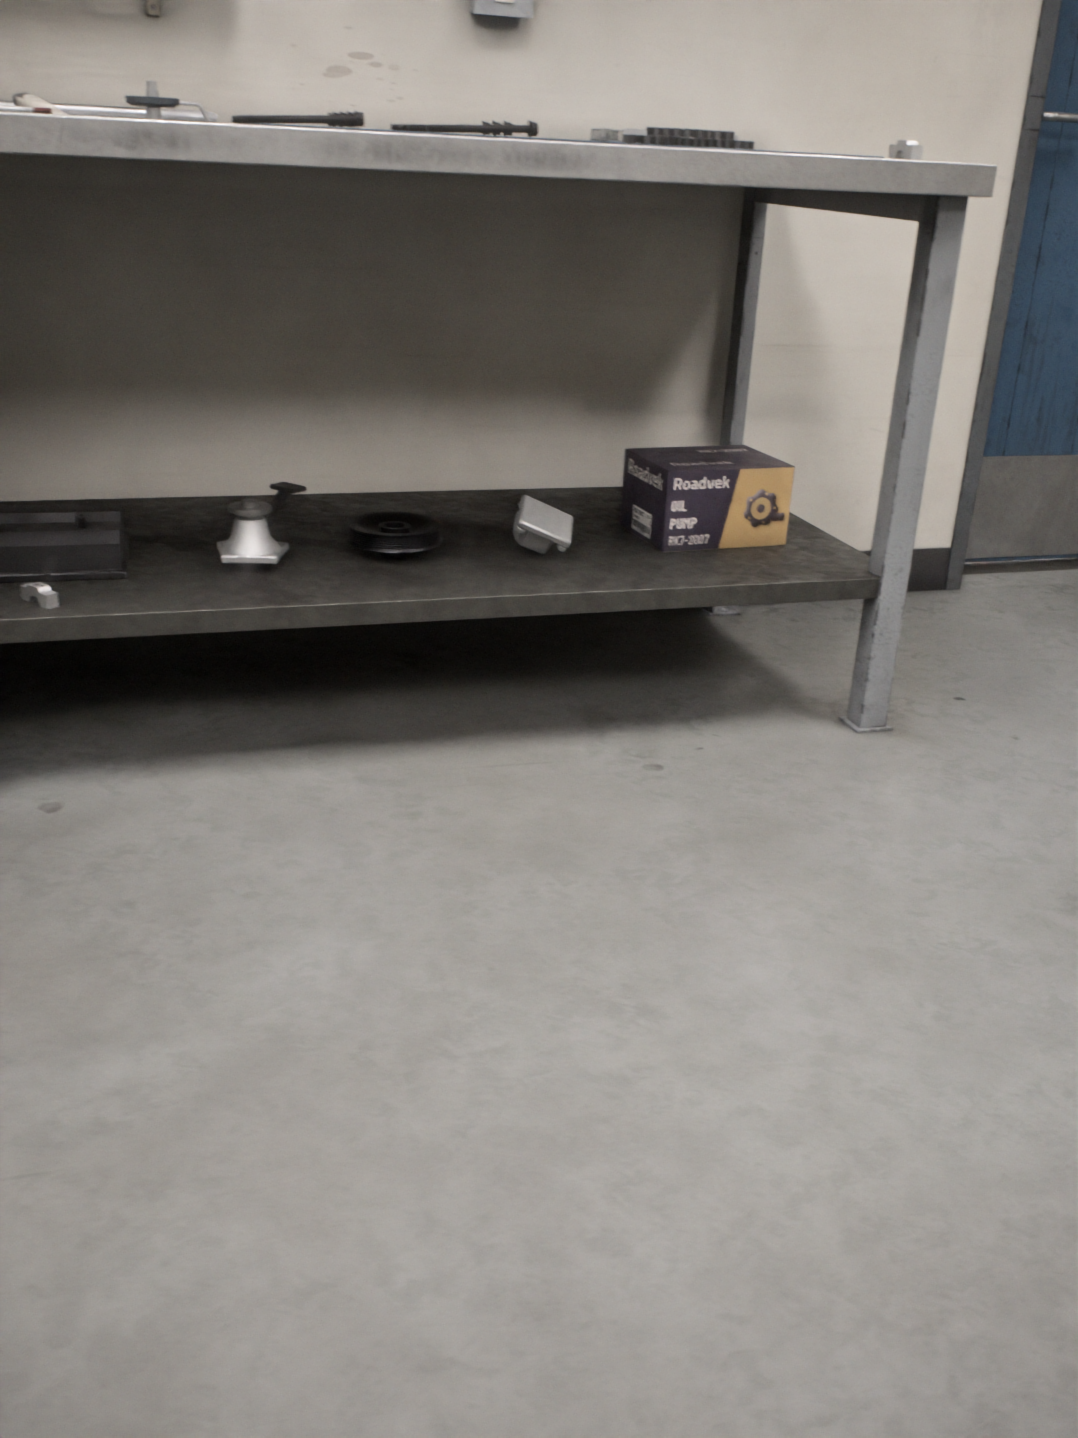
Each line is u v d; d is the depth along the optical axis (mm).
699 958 1650
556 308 2620
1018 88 2722
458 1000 1545
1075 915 1788
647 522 2350
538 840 1910
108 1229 1200
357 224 2455
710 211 2635
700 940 1687
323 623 1981
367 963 1605
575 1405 1055
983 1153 1348
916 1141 1360
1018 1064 1485
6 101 2128
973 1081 1453
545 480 2749
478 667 2526
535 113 2471
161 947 1616
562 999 1557
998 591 3142
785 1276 1187
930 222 2025
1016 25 2671
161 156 1646
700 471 2274
